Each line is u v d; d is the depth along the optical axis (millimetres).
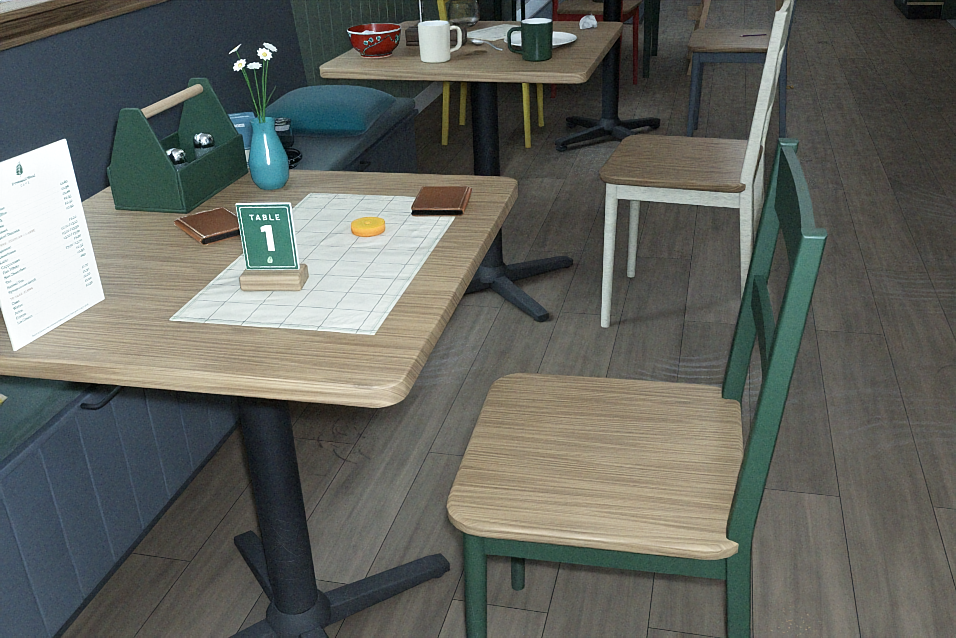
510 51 2533
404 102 3278
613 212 2561
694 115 4104
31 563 1584
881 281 2918
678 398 1506
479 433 1440
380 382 1003
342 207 1490
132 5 2423
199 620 1746
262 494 1525
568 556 1271
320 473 2141
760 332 1297
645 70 5433
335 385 1006
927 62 5525
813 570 1799
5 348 1107
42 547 1608
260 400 1442
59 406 1599
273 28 3181
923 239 3197
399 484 2092
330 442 2251
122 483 1820
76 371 1076
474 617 1344
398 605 1760
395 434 2270
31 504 1573
